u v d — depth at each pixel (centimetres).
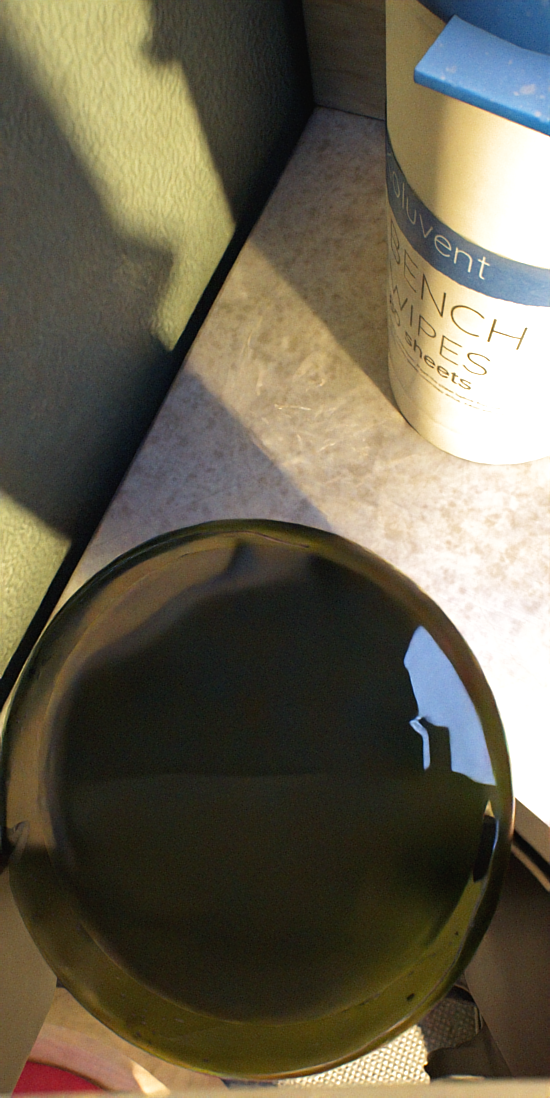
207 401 23.0
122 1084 16.6
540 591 19.3
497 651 19.2
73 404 20.4
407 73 9.4
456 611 19.7
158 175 19.5
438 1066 13.2
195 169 21.1
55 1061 17.1
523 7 6.6
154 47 17.1
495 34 7.1
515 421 16.6
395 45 9.4
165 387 25.4
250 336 23.1
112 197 18.0
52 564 23.3
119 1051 17.0
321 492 21.4
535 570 19.4
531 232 9.8
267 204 24.1
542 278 10.7
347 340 22.3
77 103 15.5
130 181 18.4
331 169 23.8
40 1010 8.9
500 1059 13.1
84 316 19.1
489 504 20.1
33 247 16.2
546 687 18.7
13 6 13.0
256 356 22.9
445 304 13.1
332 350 22.3
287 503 21.5
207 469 22.4
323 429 21.8
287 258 23.5
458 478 20.5
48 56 14.3
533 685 18.8
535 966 7.2
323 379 22.2
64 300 18.0
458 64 7.1
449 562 20.0
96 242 18.2
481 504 20.2
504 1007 8.1
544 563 19.4
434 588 19.9
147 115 17.9
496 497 20.1
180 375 23.4
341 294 22.7
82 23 14.7
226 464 22.3
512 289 11.3
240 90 21.5
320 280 23.0
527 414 16.0
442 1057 13.3
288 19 22.3
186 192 21.2
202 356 23.4
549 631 19.0
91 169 16.9
